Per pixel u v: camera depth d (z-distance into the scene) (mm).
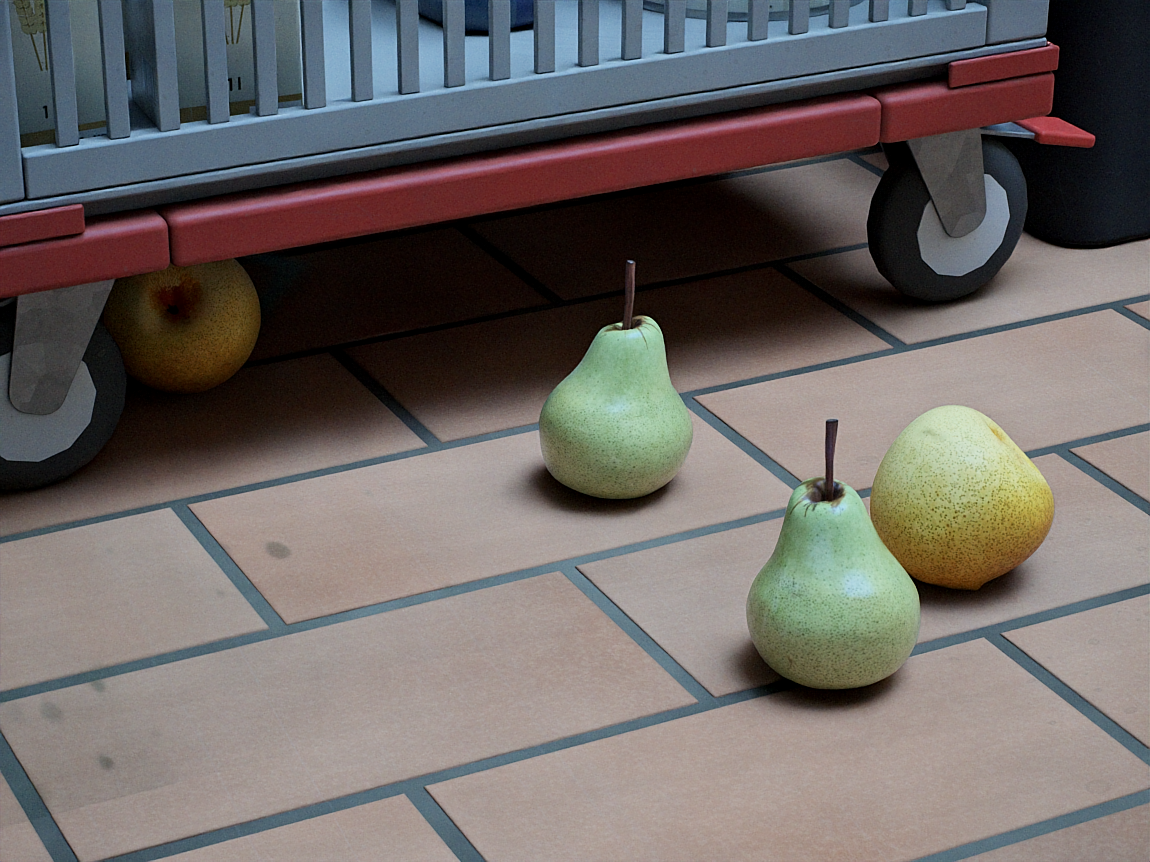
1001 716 1158
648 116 1388
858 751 1133
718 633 1221
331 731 1145
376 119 1303
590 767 1121
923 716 1158
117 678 1184
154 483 1353
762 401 1442
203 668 1192
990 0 1442
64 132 1236
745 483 1355
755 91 1396
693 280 1596
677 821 1085
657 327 1323
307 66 1278
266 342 1510
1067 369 1482
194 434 1404
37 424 1321
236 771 1117
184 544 1295
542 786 1108
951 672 1191
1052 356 1497
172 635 1217
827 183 1740
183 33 1293
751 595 1175
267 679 1183
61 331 1305
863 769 1120
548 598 1249
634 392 1311
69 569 1272
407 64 1302
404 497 1340
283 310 1550
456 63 1314
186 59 1299
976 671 1192
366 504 1333
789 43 1394
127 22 1346
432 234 1657
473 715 1157
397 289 1579
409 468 1369
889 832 1079
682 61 1369
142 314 1404
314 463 1374
